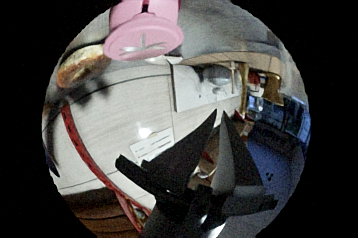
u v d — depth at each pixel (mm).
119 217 204
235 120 916
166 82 316
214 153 530
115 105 234
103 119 219
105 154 250
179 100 356
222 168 55
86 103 163
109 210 220
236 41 64
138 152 337
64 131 110
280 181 730
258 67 141
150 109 317
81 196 143
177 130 433
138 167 68
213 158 494
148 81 274
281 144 1550
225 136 63
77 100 135
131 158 327
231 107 799
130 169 67
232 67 184
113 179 290
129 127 288
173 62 155
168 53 114
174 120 401
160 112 346
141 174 64
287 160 1054
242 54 105
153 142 367
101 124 219
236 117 911
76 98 129
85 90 146
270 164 1507
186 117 441
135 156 333
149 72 262
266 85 162
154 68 266
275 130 1817
